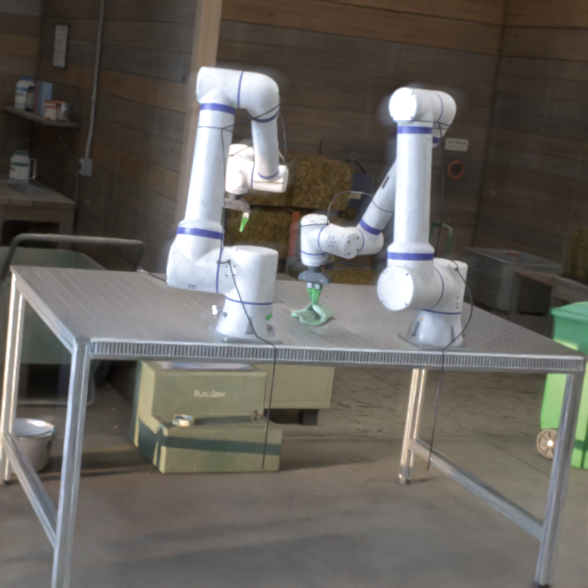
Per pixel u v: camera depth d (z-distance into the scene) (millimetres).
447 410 7704
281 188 5020
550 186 10035
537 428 7519
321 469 6268
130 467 5960
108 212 7575
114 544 5011
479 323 5340
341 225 10340
